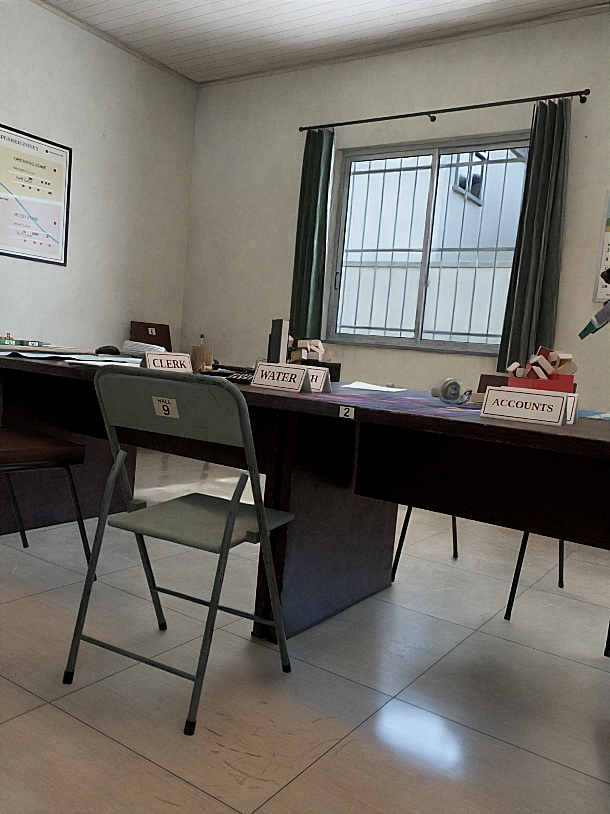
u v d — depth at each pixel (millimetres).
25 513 2943
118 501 3361
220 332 5768
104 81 5075
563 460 1915
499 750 1593
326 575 2235
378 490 2241
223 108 5685
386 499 2226
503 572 2953
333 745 1552
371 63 4914
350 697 1772
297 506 2043
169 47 5155
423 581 2740
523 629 2334
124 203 5354
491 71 4436
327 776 1439
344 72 5039
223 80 5669
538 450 1952
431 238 4820
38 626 2032
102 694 1684
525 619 2428
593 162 4109
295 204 5310
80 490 3165
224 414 1559
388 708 1735
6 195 4549
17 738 1480
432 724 1678
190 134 5835
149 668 1834
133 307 5551
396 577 2759
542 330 4232
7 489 2859
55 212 4860
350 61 5009
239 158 5605
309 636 2123
